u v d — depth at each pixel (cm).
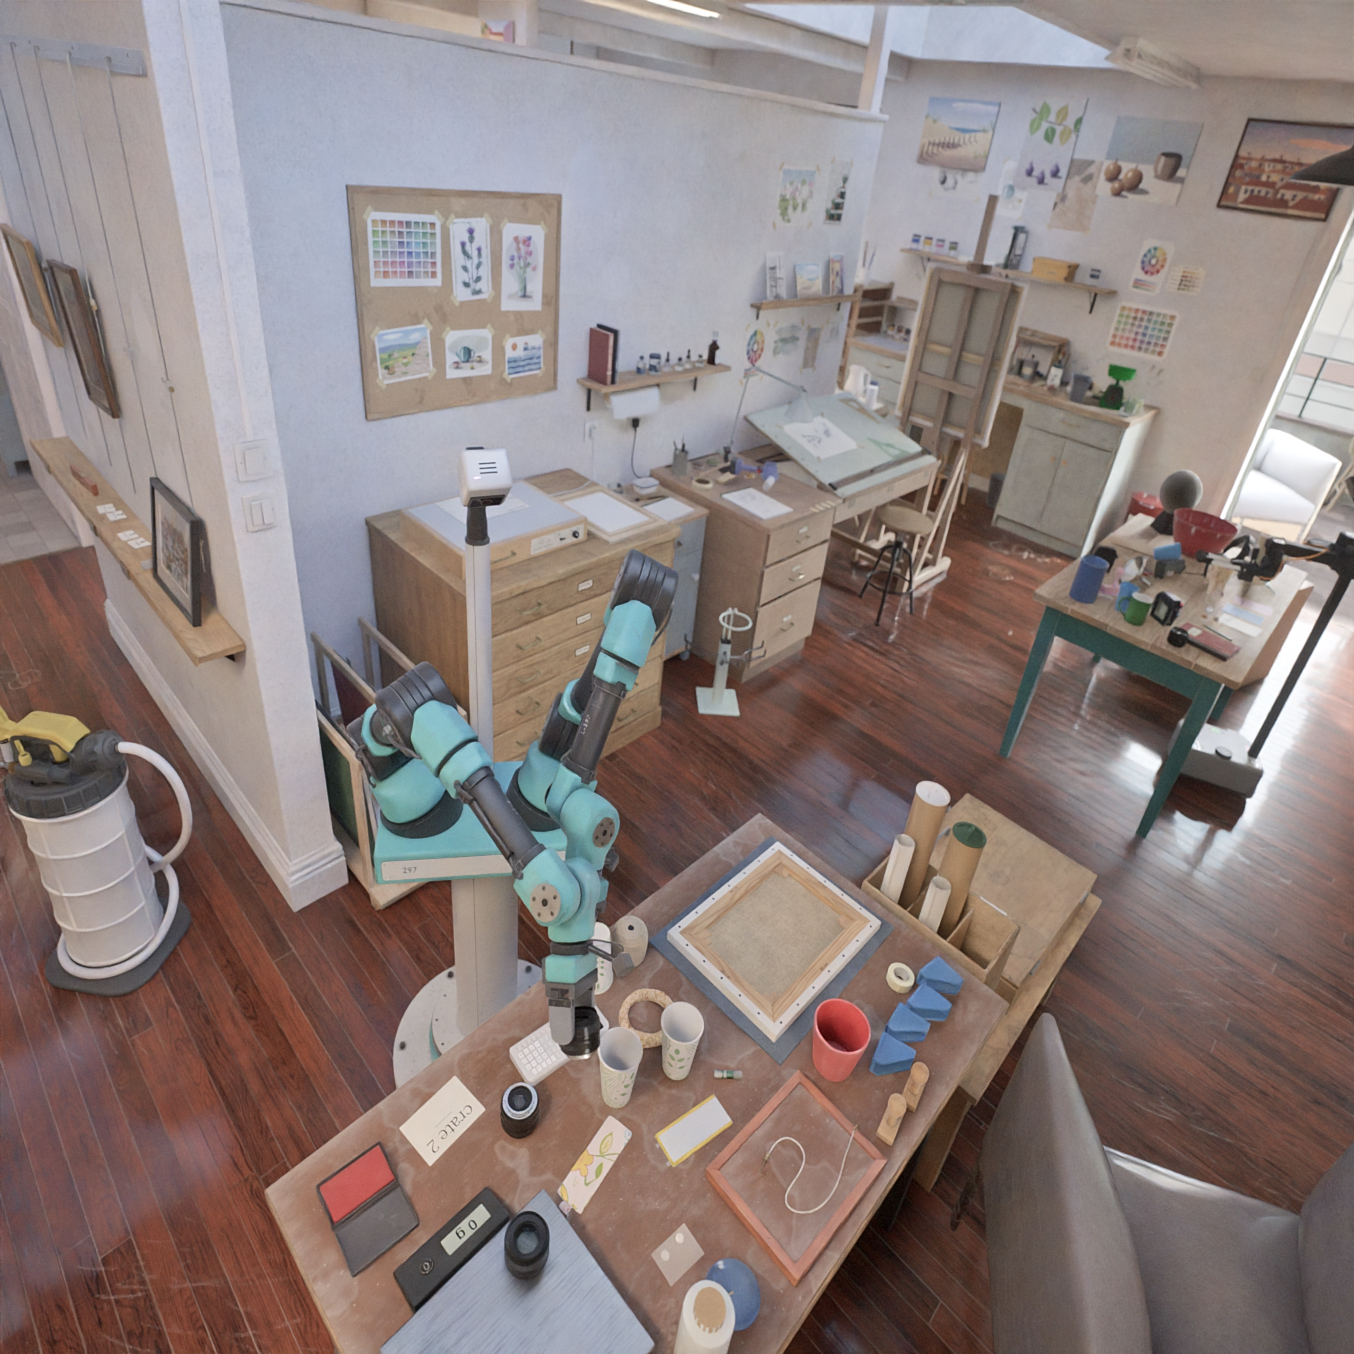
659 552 321.8
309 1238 121.3
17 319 400.2
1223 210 523.5
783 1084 149.1
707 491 389.4
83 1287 179.4
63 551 439.0
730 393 434.1
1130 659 325.7
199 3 162.4
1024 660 454.9
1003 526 617.9
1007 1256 161.9
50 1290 178.3
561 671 305.9
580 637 306.5
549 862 119.9
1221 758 366.3
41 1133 203.8
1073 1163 146.4
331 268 261.5
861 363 659.6
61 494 448.3
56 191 240.6
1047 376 607.8
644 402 369.5
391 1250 121.2
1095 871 322.1
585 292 338.8
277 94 232.6
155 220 184.7
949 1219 210.3
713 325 403.9
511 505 300.9
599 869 139.9
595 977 130.0
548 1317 113.3
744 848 197.3
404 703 128.2
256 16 222.2
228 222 180.3
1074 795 360.2
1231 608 346.0
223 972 245.4
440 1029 221.7
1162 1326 148.9
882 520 452.2
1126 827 346.1
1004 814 344.5
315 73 237.5
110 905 229.5
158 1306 178.1
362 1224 123.2
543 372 337.4
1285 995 281.8
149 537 270.0
